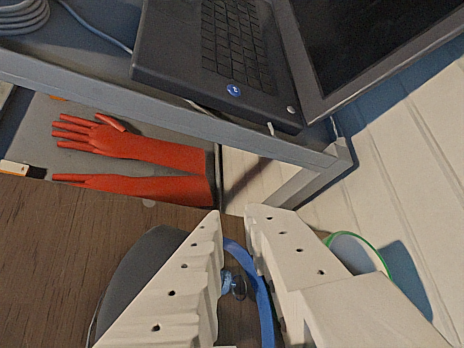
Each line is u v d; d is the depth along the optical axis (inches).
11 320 8.14
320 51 15.92
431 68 13.38
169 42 13.27
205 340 2.66
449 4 11.49
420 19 12.18
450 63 12.65
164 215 11.99
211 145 34.68
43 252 9.36
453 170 11.63
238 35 16.63
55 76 10.09
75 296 9.12
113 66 12.33
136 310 2.67
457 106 12.01
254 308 11.63
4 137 24.19
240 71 14.70
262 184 24.59
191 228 12.24
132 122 31.11
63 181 24.49
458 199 11.25
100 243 10.29
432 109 12.92
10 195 9.79
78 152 26.48
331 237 10.29
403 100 14.34
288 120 14.56
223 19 16.80
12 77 10.04
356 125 16.65
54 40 11.61
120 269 7.39
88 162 26.41
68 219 10.22
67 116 27.11
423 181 12.58
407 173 13.30
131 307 2.71
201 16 15.79
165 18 14.14
